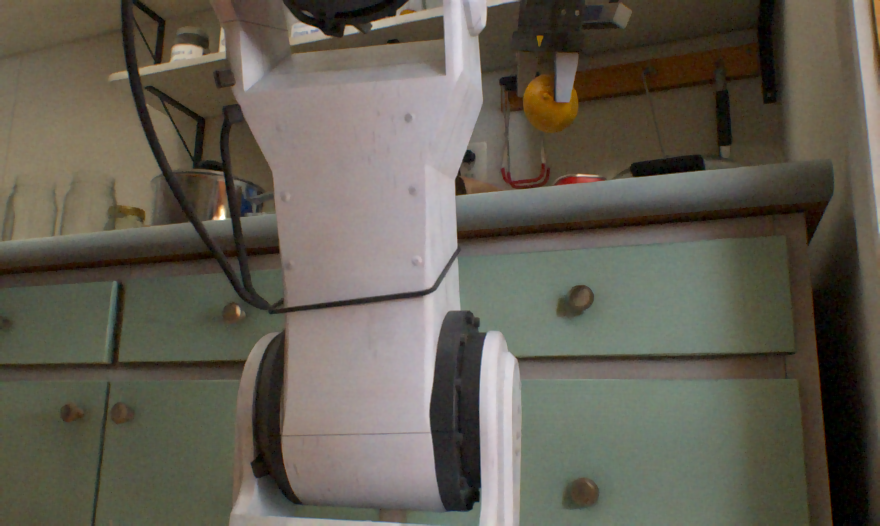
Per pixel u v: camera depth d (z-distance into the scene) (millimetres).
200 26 1872
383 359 471
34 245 1080
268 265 988
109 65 1969
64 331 1077
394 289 470
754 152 1298
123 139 1893
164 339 1004
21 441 1064
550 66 1482
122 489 979
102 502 987
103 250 1030
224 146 479
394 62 491
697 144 1339
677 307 760
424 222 461
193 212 419
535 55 1000
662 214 779
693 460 725
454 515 804
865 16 593
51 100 2028
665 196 749
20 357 1100
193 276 1008
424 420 460
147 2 1839
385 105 458
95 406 1026
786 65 1166
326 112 467
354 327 478
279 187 480
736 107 1326
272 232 925
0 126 2087
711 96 1347
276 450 485
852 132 616
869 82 582
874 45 586
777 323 722
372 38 1409
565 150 1433
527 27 950
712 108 1342
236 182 1116
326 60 522
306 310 485
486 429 468
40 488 1033
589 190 780
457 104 471
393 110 457
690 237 788
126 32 364
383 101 458
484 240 877
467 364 486
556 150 1440
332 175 471
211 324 980
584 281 802
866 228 585
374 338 475
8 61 2133
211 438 943
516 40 971
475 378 478
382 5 485
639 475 741
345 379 475
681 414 738
